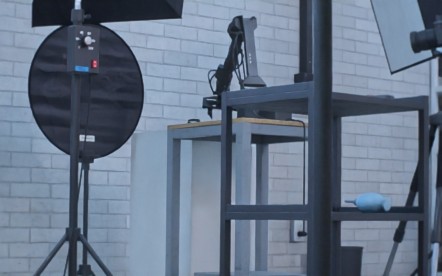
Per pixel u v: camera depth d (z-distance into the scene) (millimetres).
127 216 5425
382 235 6561
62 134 4534
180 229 4531
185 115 5678
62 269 5180
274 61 6080
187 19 5716
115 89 4708
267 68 6045
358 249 6005
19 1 5103
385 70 6645
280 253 6041
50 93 4508
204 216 4526
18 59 5087
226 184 2986
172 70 5640
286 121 4124
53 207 5167
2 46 5038
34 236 5096
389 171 6624
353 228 6407
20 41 5098
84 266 4546
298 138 4431
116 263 5372
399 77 6722
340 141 3266
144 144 4753
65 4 3921
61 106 4537
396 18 4992
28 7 5132
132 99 4760
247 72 4366
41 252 5114
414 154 6776
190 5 5733
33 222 5096
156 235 4654
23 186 5073
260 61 6016
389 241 6597
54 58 4527
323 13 1530
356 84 6479
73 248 3680
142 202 4742
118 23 5446
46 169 5154
